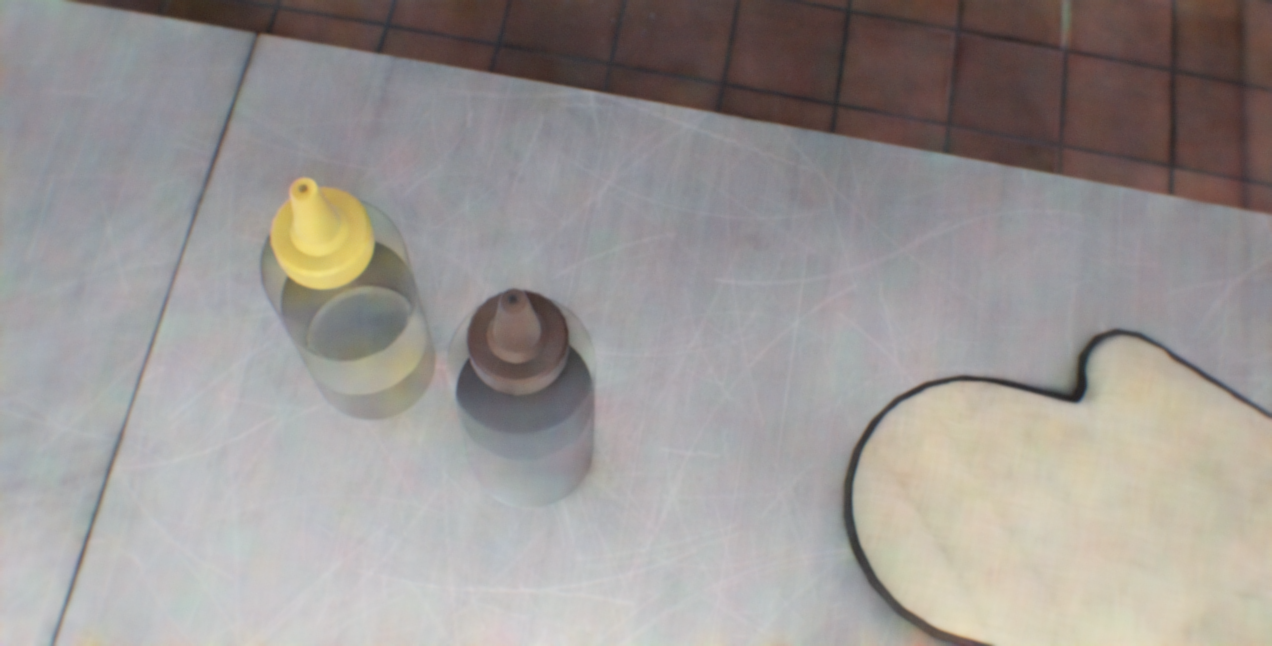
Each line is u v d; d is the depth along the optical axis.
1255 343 0.727
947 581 0.633
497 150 0.749
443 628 0.648
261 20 1.840
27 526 0.656
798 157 0.757
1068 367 0.716
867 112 1.830
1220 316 0.732
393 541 0.663
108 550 0.654
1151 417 0.671
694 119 0.763
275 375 0.693
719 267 0.729
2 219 0.719
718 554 0.668
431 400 0.692
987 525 0.641
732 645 0.652
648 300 0.719
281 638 0.642
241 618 0.645
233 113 0.750
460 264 0.722
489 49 1.839
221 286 0.710
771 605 0.660
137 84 0.755
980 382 0.683
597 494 0.677
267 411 0.685
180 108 0.750
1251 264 0.746
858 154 0.760
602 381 0.700
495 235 0.729
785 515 0.678
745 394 0.701
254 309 0.706
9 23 0.766
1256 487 0.657
